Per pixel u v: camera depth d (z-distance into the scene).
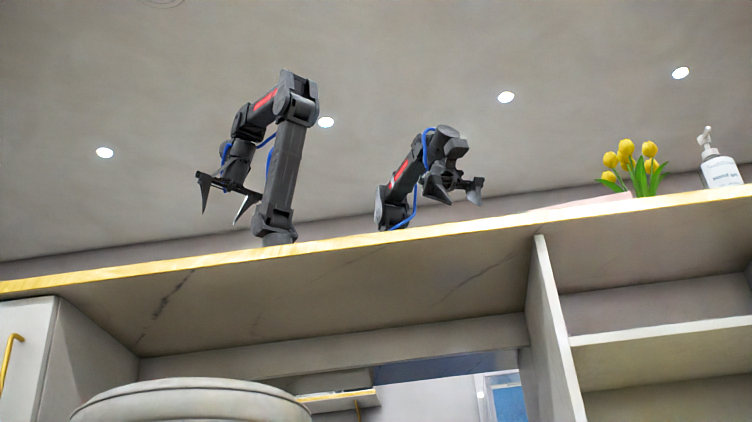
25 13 2.864
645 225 1.302
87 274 1.310
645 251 1.394
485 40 3.221
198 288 1.362
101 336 1.473
